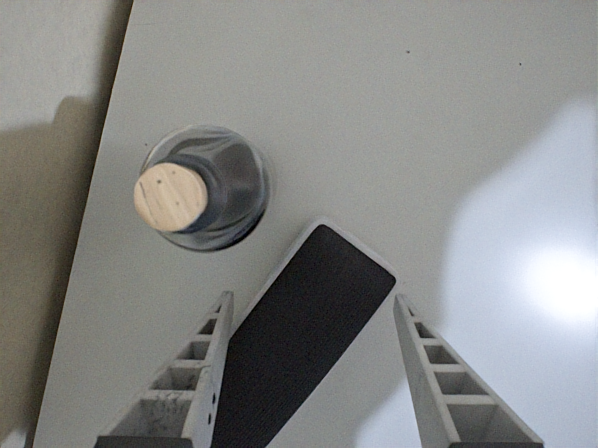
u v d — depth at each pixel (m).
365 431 0.213
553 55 0.190
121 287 0.204
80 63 0.180
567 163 0.196
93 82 0.195
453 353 0.150
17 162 0.158
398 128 0.195
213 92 0.193
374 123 0.195
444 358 0.153
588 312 0.205
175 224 0.099
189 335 0.157
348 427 0.213
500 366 0.209
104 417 0.213
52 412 0.213
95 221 0.201
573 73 0.191
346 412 0.212
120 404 0.212
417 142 0.196
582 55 0.190
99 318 0.206
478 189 0.198
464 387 0.144
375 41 0.190
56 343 0.208
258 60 0.191
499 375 0.209
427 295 0.204
